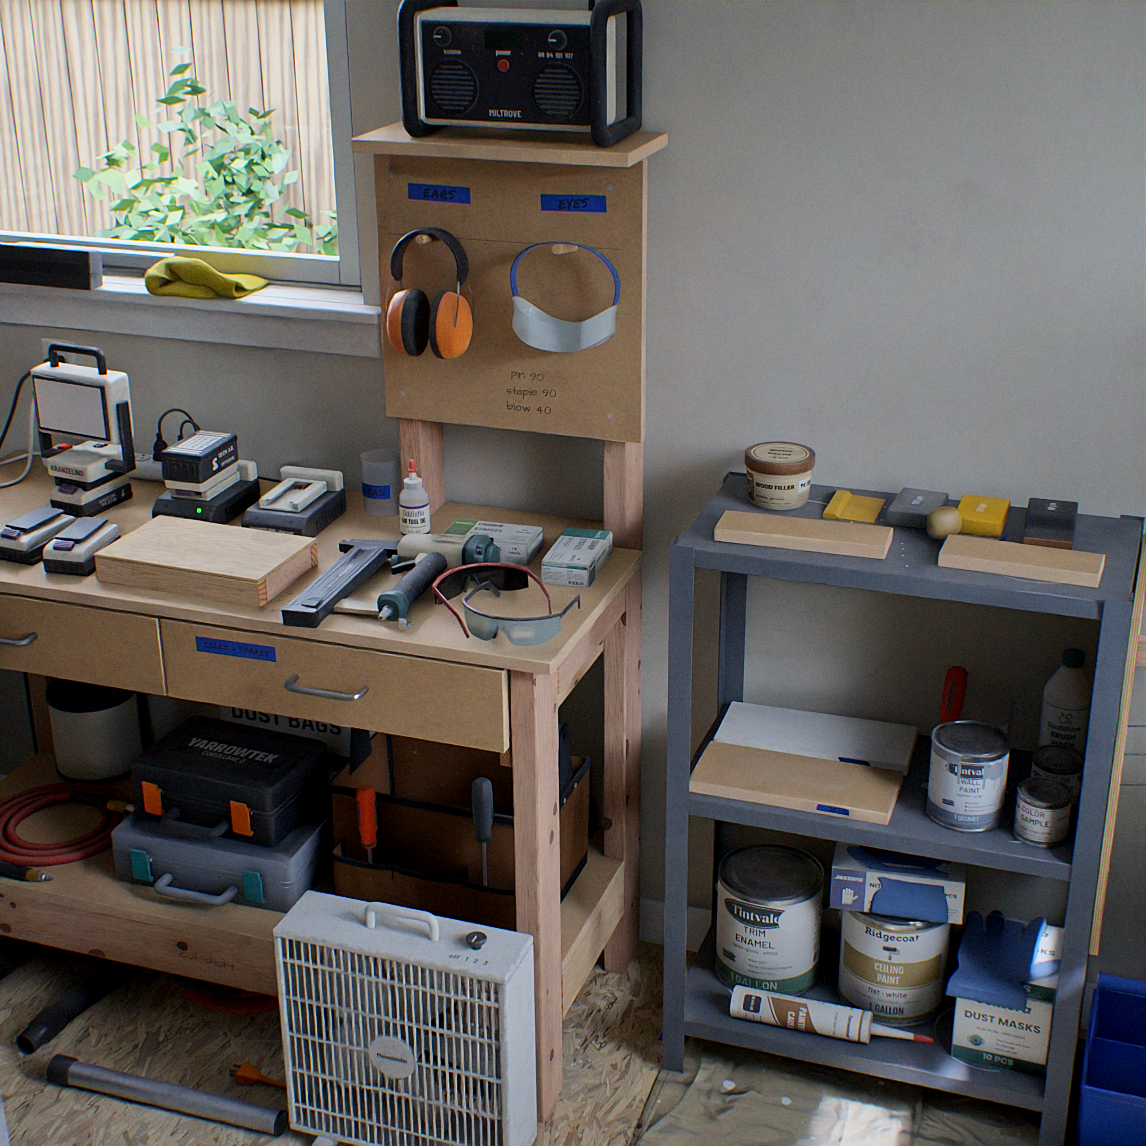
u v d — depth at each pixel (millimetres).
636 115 2530
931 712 2775
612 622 2693
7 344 3115
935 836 2488
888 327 2567
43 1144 2646
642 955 3077
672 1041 2764
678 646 2494
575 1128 2670
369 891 2765
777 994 2728
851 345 2596
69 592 2575
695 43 2507
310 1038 2556
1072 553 2360
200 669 2550
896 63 2424
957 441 2596
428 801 2723
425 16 2441
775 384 2658
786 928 2736
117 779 3185
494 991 2612
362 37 2674
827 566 2375
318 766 2885
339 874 2774
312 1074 2582
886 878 2649
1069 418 2527
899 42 2412
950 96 2416
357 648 2445
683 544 2450
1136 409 2490
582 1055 2828
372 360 2878
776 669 2840
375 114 2714
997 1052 2626
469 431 2866
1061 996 2497
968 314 2520
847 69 2449
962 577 2335
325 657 2466
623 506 2687
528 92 2426
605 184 2483
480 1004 2557
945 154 2448
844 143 2489
